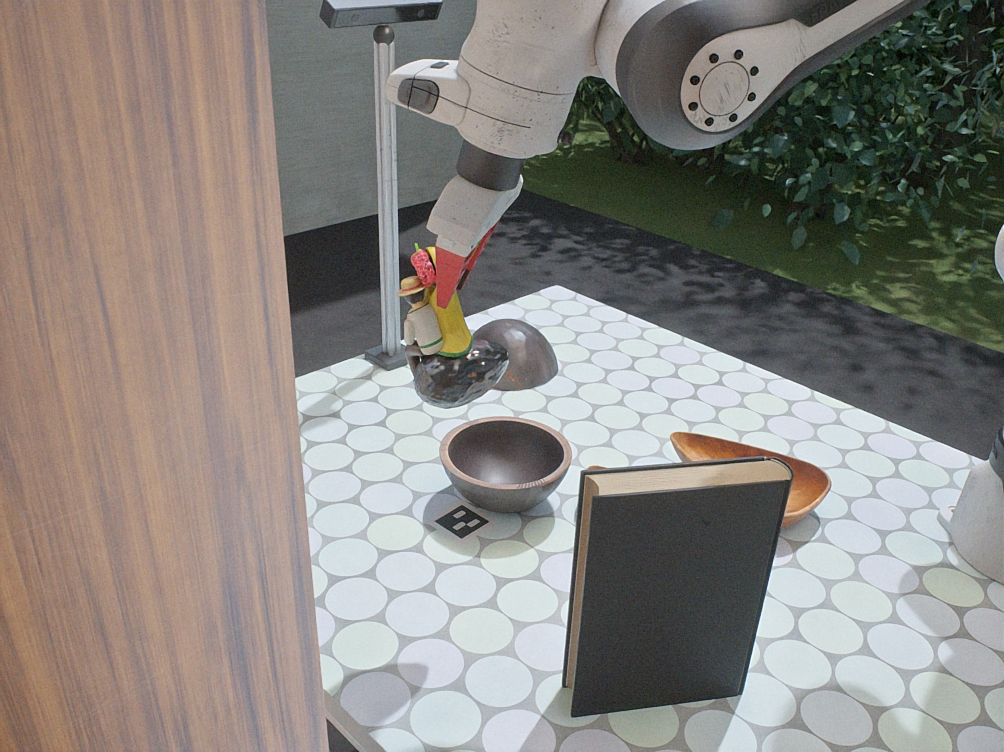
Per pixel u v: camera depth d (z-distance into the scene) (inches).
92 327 14.16
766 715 31.17
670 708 31.36
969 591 37.12
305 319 130.87
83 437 14.74
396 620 34.79
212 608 17.98
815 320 136.19
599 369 53.71
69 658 16.08
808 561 38.62
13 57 11.98
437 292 28.68
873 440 47.53
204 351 15.73
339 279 144.50
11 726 15.74
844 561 38.67
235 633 18.66
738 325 133.67
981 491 38.52
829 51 22.83
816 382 118.57
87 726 16.89
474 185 26.73
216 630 18.27
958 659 33.69
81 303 13.90
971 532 38.81
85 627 16.08
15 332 13.36
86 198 13.37
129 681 17.20
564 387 51.63
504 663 33.01
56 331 13.79
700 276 150.48
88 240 13.62
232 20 13.90
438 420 48.01
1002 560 37.44
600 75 25.71
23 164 12.58
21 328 13.40
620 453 45.72
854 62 150.65
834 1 22.11
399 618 34.89
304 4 147.72
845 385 118.08
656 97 22.28
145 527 16.20
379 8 43.98
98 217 13.60
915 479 44.38
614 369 53.77
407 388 50.96
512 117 24.82
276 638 19.54
